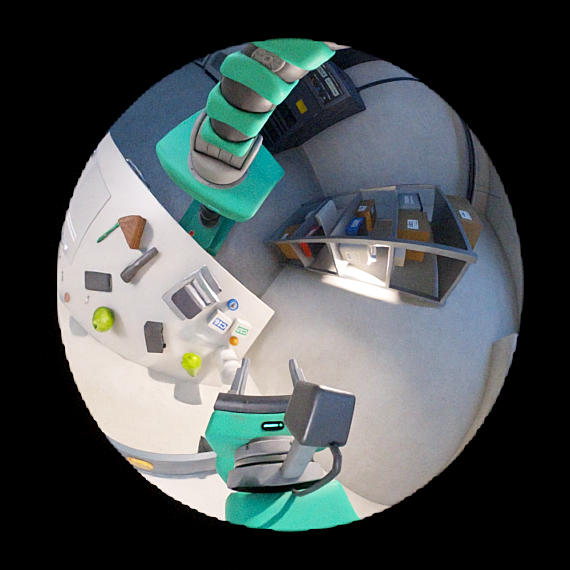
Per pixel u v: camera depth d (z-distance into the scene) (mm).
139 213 190
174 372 358
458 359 221
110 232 124
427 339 408
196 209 781
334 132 891
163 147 103
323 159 1320
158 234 260
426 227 429
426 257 634
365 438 297
